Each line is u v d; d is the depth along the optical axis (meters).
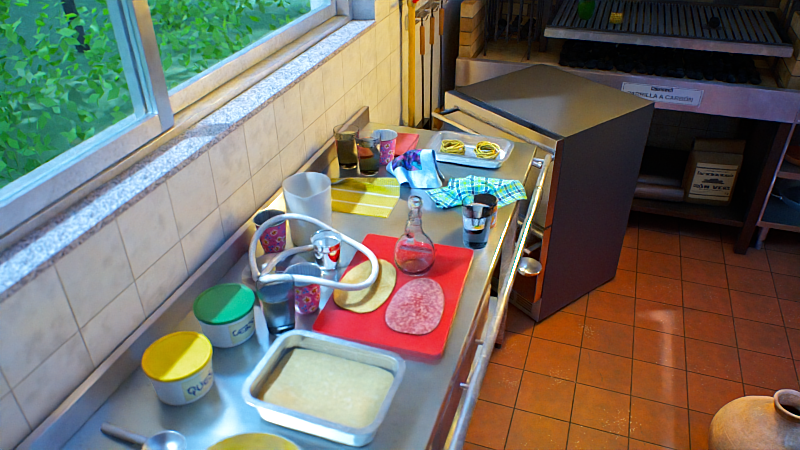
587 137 2.261
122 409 1.157
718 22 2.768
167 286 1.341
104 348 1.189
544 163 1.979
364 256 1.528
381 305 1.373
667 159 3.556
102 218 1.120
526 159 1.985
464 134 2.054
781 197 3.108
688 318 2.680
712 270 2.961
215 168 1.435
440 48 2.918
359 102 2.204
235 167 1.514
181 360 1.151
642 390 2.347
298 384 1.165
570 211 2.414
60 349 1.085
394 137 1.956
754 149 3.265
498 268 2.662
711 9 3.098
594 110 2.374
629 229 3.263
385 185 1.846
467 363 1.376
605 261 2.782
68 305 1.085
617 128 2.356
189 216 1.372
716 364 2.454
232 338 1.276
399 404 1.159
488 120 2.398
